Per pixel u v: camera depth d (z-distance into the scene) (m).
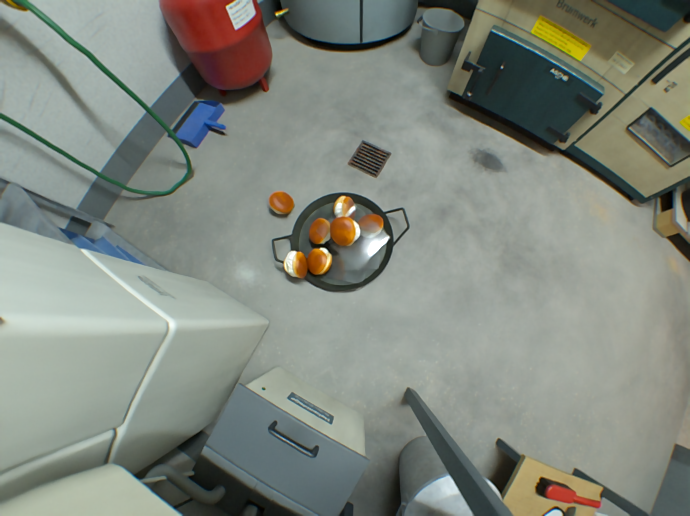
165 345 0.387
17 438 0.171
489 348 0.848
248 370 0.834
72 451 0.253
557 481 0.615
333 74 1.076
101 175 0.753
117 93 0.735
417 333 0.859
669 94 0.497
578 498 0.548
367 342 0.853
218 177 0.973
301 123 1.021
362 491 0.759
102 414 0.297
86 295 0.281
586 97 0.662
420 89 1.059
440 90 1.060
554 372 0.829
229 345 0.626
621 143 0.769
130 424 0.369
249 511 0.483
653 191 0.825
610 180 0.983
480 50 0.766
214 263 0.905
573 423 0.792
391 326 0.863
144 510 0.203
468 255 0.911
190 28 0.648
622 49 0.478
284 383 0.719
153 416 0.430
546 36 0.599
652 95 0.539
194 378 0.528
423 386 0.825
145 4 0.608
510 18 0.612
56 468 0.226
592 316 0.867
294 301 0.879
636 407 0.792
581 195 0.964
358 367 0.838
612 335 0.852
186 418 0.573
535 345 0.849
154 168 0.986
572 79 0.643
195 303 0.551
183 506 0.489
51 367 0.199
